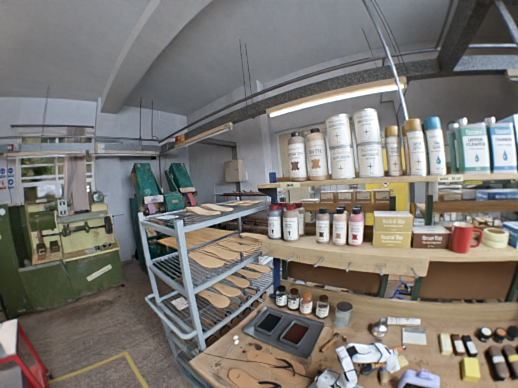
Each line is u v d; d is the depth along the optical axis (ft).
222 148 13.780
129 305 6.656
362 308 2.280
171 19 4.270
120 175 12.017
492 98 2.860
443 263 1.614
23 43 2.941
